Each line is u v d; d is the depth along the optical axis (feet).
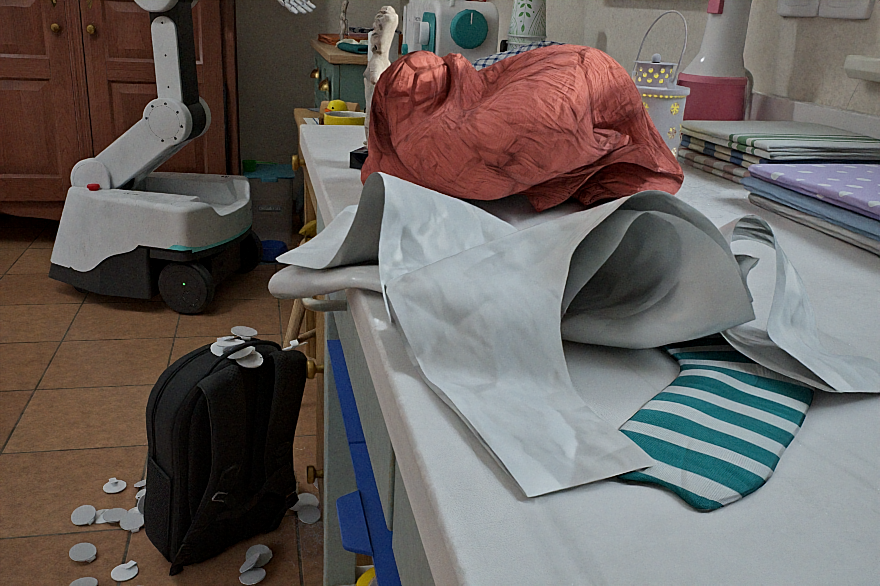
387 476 1.561
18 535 5.265
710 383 1.131
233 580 4.968
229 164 10.999
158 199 8.716
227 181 9.707
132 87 10.363
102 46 10.107
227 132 10.775
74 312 8.864
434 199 1.497
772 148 2.471
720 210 2.239
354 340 2.058
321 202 2.288
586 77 1.964
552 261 1.223
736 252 1.847
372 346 1.309
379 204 1.495
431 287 1.182
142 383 7.365
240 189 9.761
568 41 5.835
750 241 1.944
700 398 1.093
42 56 10.023
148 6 8.369
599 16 5.302
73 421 6.666
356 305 1.513
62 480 5.870
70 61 10.095
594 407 1.090
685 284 1.192
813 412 1.110
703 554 0.805
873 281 1.691
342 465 3.691
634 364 1.230
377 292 1.473
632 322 1.227
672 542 0.820
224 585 4.922
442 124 1.929
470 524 0.831
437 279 1.192
